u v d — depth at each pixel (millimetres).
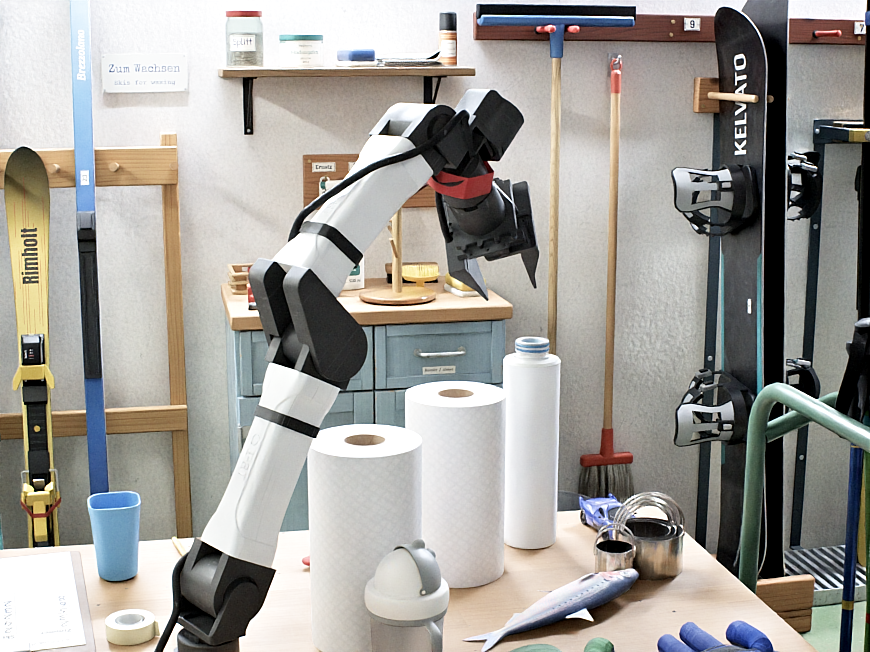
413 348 2926
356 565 1381
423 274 3132
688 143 3383
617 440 3511
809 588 3182
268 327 1341
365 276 3279
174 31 3065
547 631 1475
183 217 3157
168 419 3178
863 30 3387
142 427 3168
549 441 1699
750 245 3164
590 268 3397
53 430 3125
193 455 3280
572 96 3295
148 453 3256
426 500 1586
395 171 1340
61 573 1625
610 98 3316
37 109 3036
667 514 1642
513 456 1705
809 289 3533
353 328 1314
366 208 1328
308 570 1653
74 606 1527
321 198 1331
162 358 3215
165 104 3095
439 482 1573
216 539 1302
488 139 1418
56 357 3161
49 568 1641
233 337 2872
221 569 1275
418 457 1398
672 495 3579
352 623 1395
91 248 2975
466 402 1570
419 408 1570
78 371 3179
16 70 3009
